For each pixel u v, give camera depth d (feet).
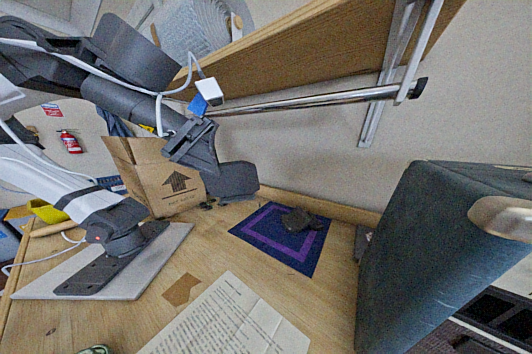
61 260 0.967
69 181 0.800
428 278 0.287
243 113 1.067
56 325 0.639
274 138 1.702
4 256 3.501
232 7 1.065
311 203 1.577
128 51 0.459
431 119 0.951
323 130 1.360
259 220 1.442
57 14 3.559
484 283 0.226
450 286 0.253
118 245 0.905
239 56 0.851
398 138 1.076
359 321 0.581
